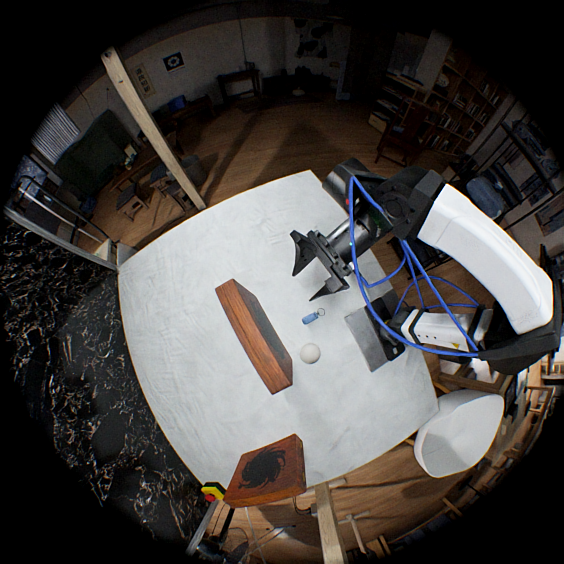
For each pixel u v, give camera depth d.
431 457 0.464
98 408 0.192
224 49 1.135
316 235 0.228
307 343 0.468
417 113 0.859
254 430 0.392
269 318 0.488
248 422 0.400
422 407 0.386
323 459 0.355
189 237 0.565
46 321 0.134
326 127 2.014
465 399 0.449
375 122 1.971
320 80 2.331
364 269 0.523
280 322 0.485
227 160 1.788
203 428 0.386
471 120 1.027
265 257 0.537
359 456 0.350
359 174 0.168
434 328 0.226
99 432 0.141
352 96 2.239
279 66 1.949
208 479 0.310
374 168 1.731
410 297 1.304
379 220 0.175
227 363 0.452
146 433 0.296
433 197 0.109
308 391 0.429
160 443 0.315
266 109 2.274
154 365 0.441
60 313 0.195
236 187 1.638
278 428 0.396
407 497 0.585
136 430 0.269
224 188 1.642
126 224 1.597
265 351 0.259
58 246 0.216
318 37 1.154
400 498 0.603
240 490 0.188
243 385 0.435
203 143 1.971
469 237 0.098
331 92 2.726
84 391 0.178
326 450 0.367
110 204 1.766
